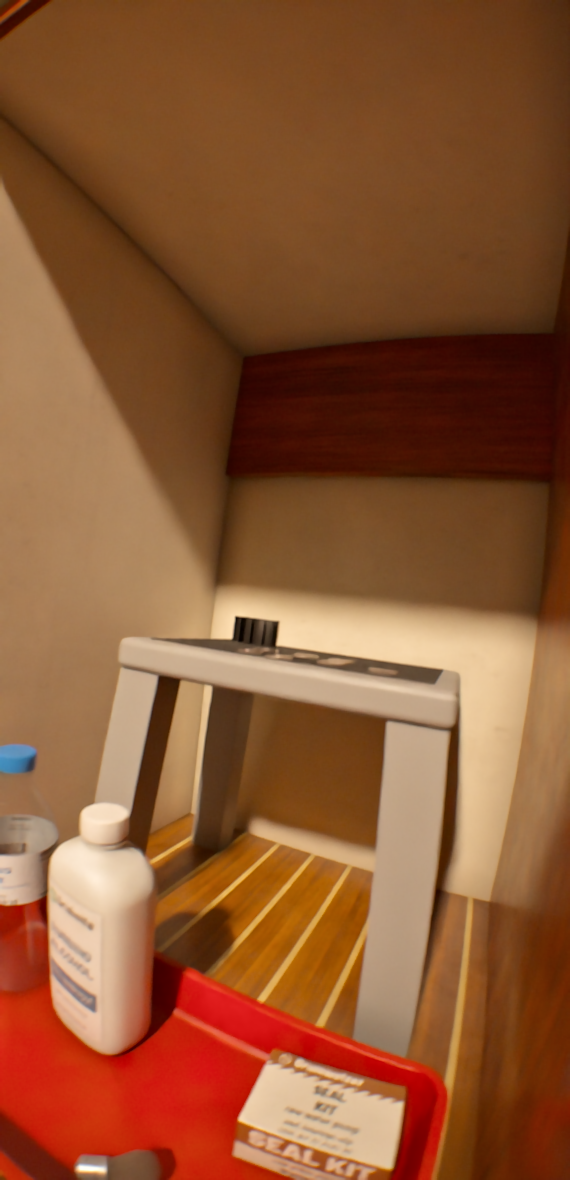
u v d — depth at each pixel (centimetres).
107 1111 21.4
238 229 42.9
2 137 27.8
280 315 58.2
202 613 68.7
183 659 39.3
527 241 38.3
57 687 45.3
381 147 30.9
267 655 39.3
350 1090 22.4
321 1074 23.6
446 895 54.4
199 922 44.3
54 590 43.7
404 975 30.1
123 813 29.2
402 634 59.9
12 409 36.5
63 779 46.8
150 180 36.3
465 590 57.0
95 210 39.2
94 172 34.9
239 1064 27.2
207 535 67.5
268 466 66.9
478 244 40.3
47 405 39.8
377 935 31.3
